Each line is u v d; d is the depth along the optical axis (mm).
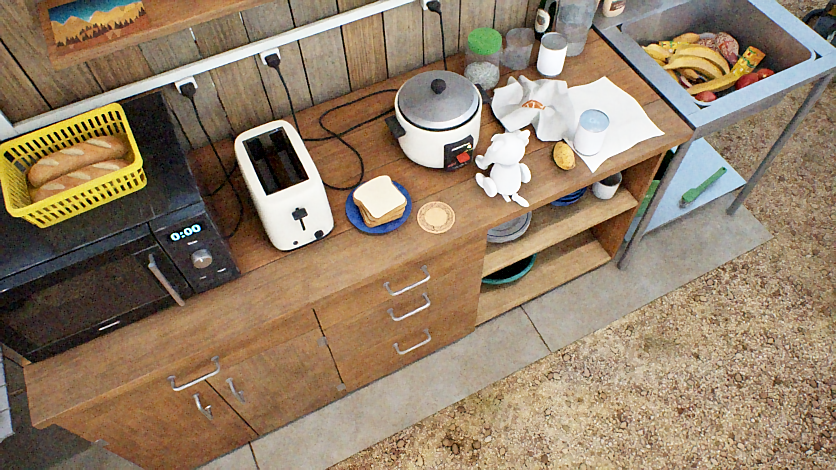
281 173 1463
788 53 2034
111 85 1495
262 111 1785
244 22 1534
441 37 1891
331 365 1939
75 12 1240
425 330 2072
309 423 2220
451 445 2176
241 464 2145
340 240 1596
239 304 1501
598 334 2394
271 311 1489
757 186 2768
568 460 2142
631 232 2423
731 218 2670
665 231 2639
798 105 3033
